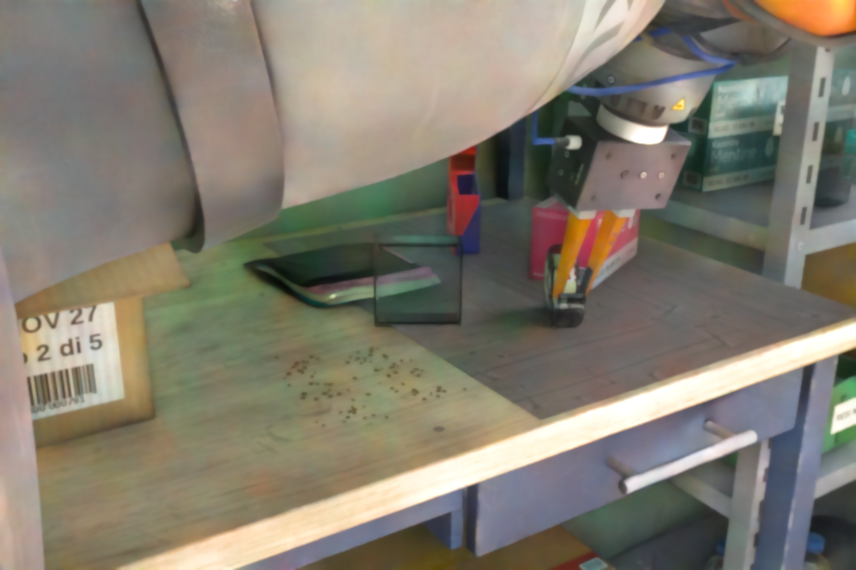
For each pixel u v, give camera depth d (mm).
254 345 872
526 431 719
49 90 181
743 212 1181
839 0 335
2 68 178
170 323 923
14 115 182
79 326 679
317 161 202
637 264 1104
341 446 695
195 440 702
